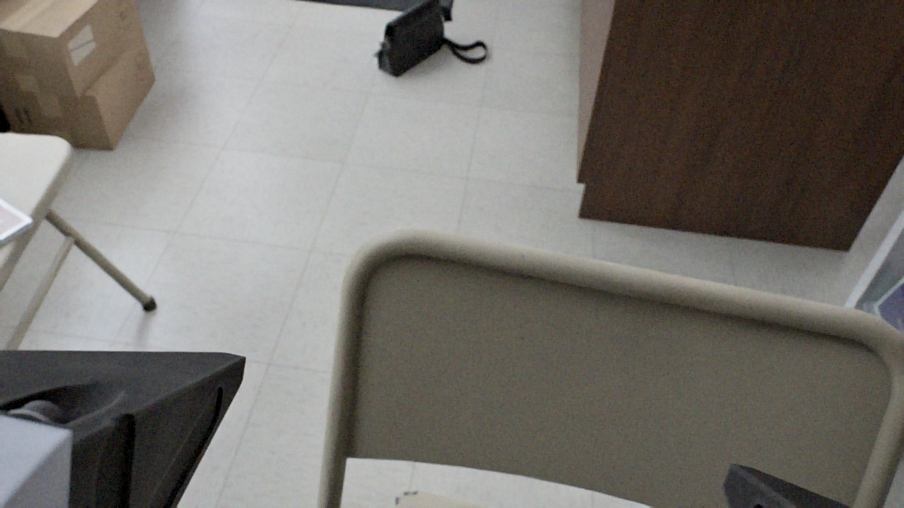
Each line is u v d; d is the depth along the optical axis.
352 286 0.605
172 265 1.622
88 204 1.742
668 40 1.446
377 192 1.814
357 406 0.642
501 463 0.649
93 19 1.753
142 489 0.093
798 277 1.677
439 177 1.863
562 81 2.186
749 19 1.397
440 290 0.610
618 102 1.553
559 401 0.627
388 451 0.654
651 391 0.611
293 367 1.451
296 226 1.721
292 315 1.540
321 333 1.511
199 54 2.203
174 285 1.583
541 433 0.637
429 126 2.007
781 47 1.425
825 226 1.698
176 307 1.542
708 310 0.564
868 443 0.573
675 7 1.400
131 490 0.089
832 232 1.707
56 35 1.642
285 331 1.511
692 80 1.497
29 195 1.101
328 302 1.568
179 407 0.101
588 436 0.632
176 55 2.194
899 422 0.557
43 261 1.614
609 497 1.292
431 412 0.641
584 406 0.625
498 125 2.024
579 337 0.610
